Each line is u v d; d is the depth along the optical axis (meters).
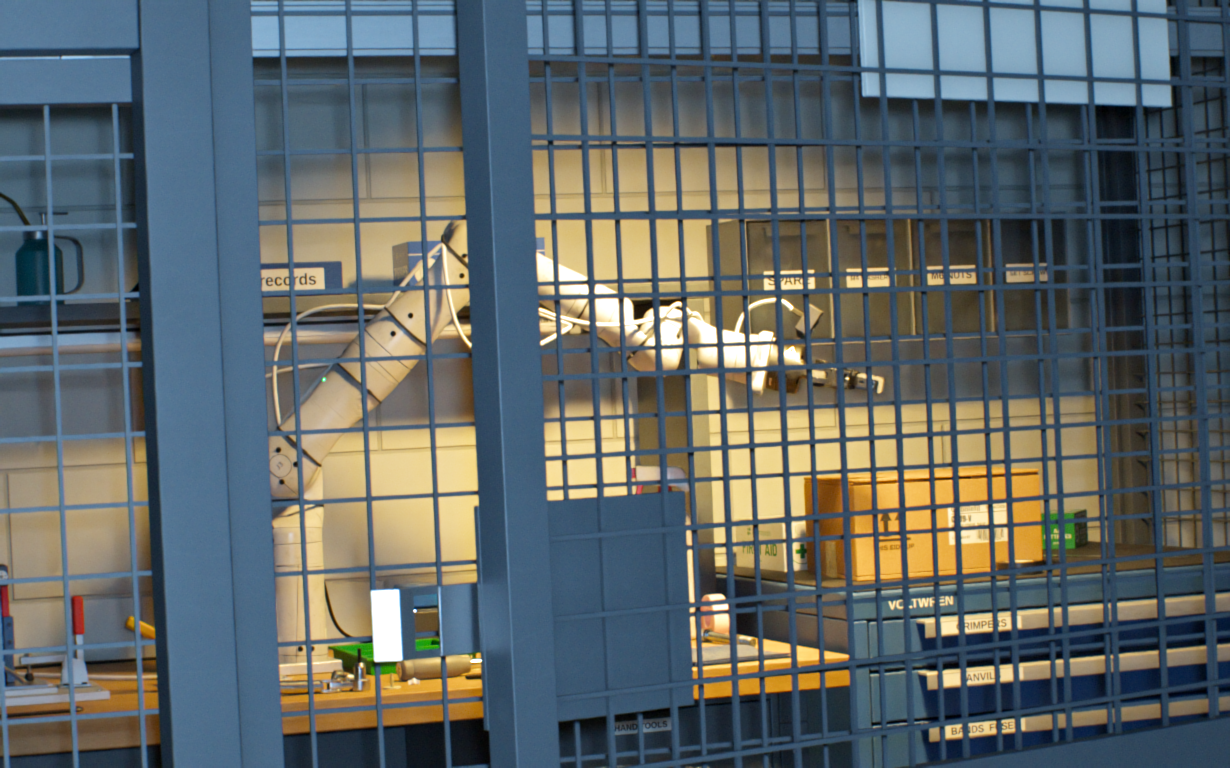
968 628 4.008
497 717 1.716
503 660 1.708
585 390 4.610
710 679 1.801
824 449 4.755
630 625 1.789
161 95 1.925
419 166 2.010
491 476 1.711
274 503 1.974
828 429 4.758
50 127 4.314
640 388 4.590
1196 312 2.072
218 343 1.937
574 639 1.764
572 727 3.822
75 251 4.326
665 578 1.789
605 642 1.760
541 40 2.074
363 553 4.478
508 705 1.705
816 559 2.112
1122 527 4.888
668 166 4.664
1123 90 2.038
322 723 3.662
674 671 1.789
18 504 4.290
